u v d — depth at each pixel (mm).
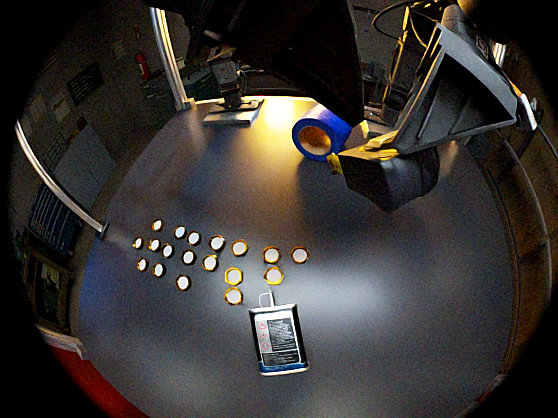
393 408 110
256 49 71
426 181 96
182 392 142
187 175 424
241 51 74
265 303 264
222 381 175
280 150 462
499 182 708
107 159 1660
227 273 285
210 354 205
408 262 289
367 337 220
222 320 244
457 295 228
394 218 345
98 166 1503
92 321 171
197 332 227
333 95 103
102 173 1603
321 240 325
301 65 87
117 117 1880
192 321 238
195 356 199
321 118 343
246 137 499
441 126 75
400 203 102
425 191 100
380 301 255
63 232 854
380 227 335
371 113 536
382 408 119
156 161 467
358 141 485
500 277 207
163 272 276
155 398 108
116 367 120
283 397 163
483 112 54
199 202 377
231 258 308
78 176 1145
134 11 571
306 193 384
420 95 68
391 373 169
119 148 2128
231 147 476
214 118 546
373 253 306
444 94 67
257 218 353
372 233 329
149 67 1440
